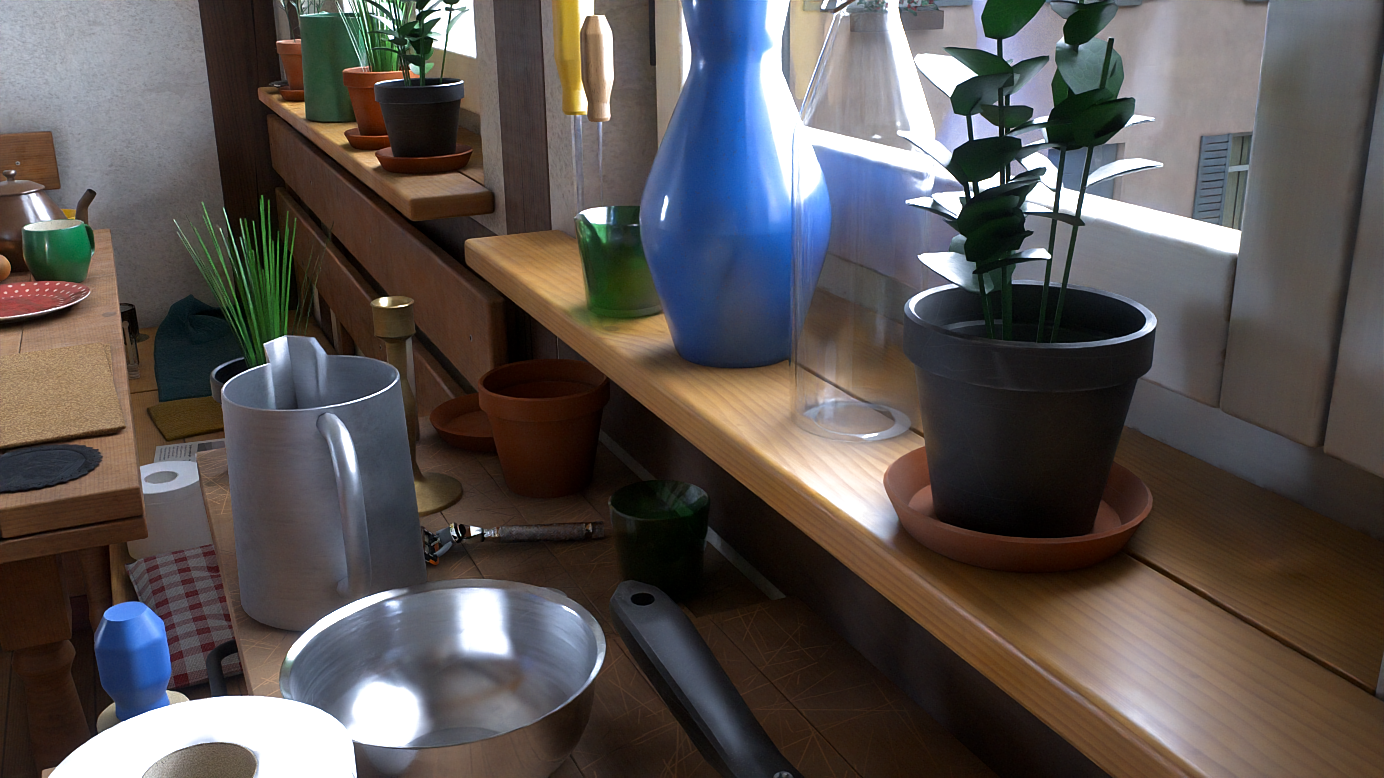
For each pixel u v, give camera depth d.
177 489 1.662
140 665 0.588
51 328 1.690
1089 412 0.495
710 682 0.621
